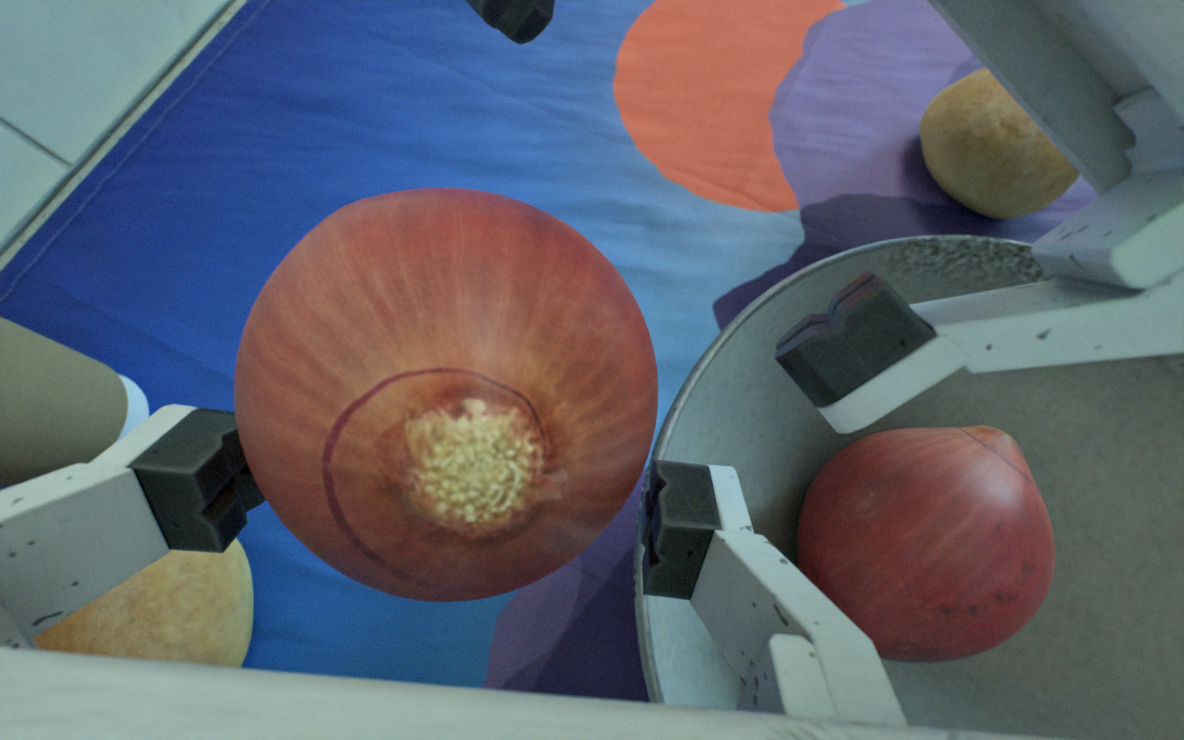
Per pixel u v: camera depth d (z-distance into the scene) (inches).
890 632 6.01
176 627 6.53
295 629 8.00
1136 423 7.36
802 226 10.12
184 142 10.31
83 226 9.76
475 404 2.20
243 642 7.26
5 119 8.91
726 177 10.41
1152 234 2.18
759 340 6.94
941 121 9.58
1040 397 7.79
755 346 6.94
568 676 7.96
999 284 7.33
